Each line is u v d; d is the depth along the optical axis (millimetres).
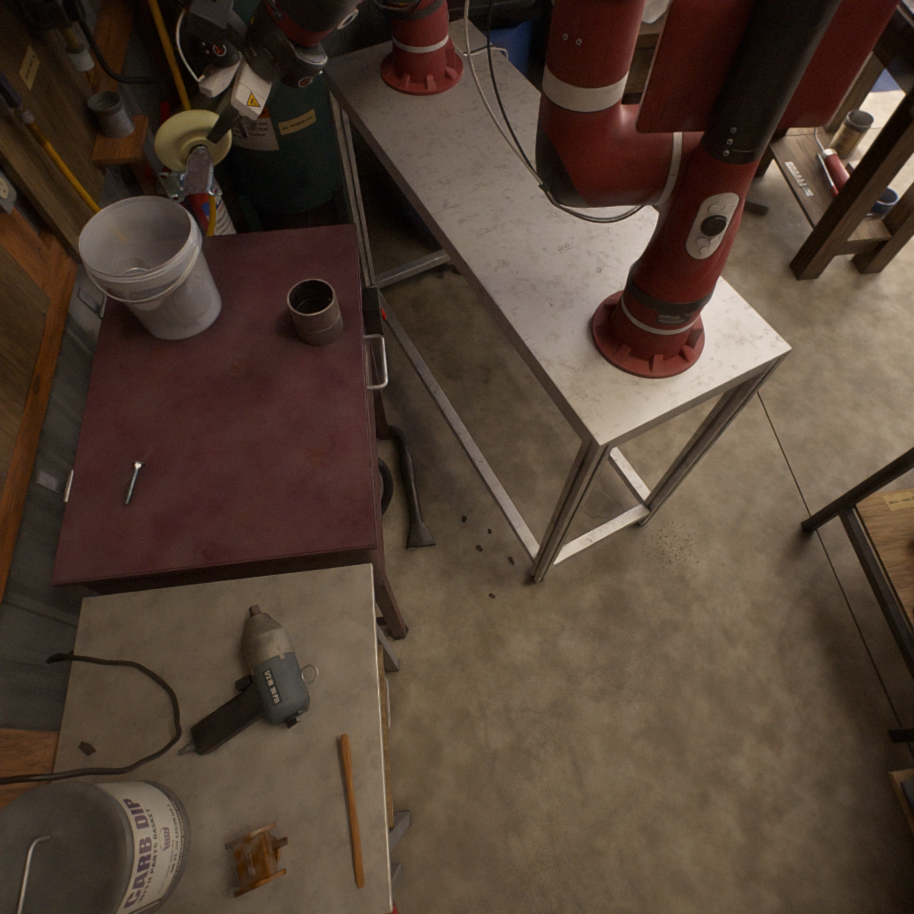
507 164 1356
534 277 1198
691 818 1560
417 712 1679
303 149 1991
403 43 1412
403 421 2117
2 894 639
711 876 1503
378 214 2599
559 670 1729
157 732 881
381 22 2186
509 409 2138
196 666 924
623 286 1187
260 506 1008
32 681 1103
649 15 1749
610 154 822
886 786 1593
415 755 1629
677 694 1699
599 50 698
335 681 913
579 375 1088
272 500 1013
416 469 2029
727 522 1937
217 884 797
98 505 1010
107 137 1449
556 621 1793
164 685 902
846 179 2313
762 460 2040
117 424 1083
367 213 2602
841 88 743
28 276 1135
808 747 1636
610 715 1674
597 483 2003
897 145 1883
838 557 1882
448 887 1494
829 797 1582
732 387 1136
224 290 1229
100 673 920
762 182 2683
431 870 1510
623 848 1531
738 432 2091
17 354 1079
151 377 1130
